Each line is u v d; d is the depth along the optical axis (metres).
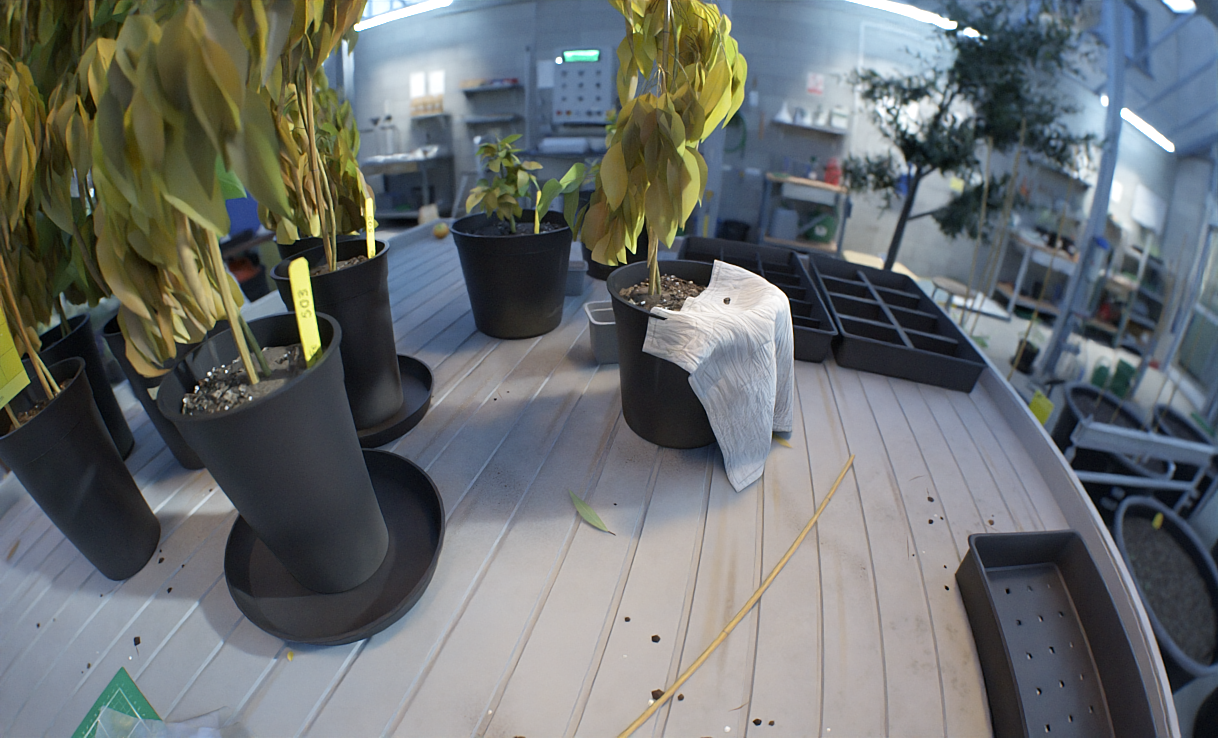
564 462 0.512
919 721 0.210
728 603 0.346
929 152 1.317
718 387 0.433
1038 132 1.024
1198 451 0.496
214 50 0.122
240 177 0.174
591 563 0.389
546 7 3.621
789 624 0.321
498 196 0.695
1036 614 0.251
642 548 0.405
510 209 0.698
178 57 0.115
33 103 0.125
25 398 0.196
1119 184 2.198
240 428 0.211
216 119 0.146
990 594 0.253
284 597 0.310
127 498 0.280
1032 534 0.295
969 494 0.432
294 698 0.230
